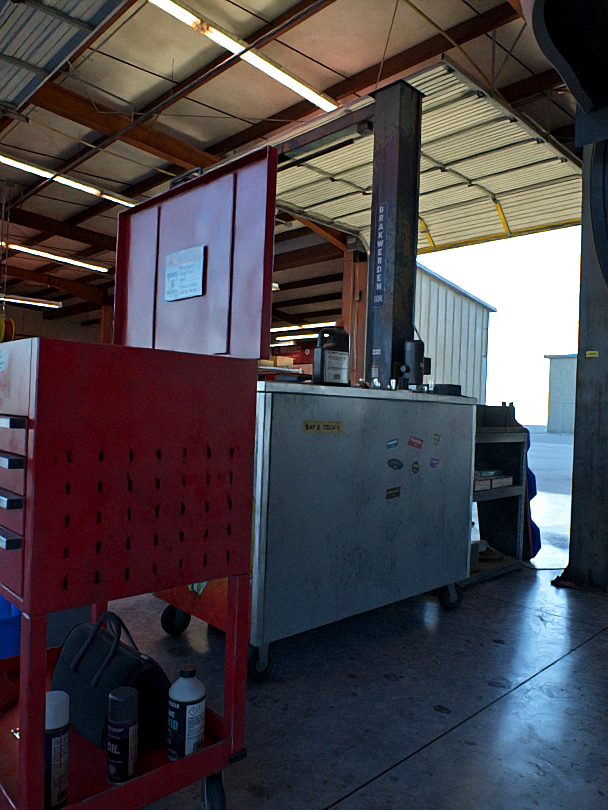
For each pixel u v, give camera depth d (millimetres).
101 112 7197
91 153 7855
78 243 13650
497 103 5416
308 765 1671
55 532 1093
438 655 2482
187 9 5294
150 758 1403
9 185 9827
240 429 1389
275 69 6040
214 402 1335
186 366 1282
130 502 1198
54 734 1187
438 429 2835
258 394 2102
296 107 7178
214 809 1343
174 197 1780
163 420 1246
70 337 21870
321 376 2381
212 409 1332
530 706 2060
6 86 5575
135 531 1207
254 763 1670
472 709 2028
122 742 1296
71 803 1227
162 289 1814
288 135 6480
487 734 1868
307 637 2630
